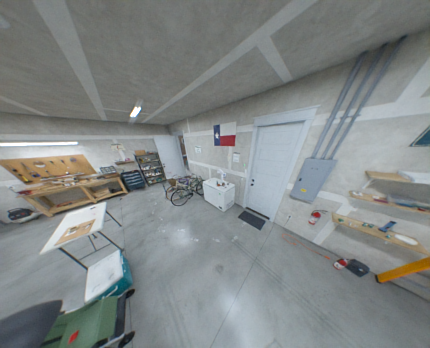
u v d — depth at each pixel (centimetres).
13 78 131.5
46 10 65.9
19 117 279.1
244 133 237.7
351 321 127.7
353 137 133.8
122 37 80.5
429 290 130.8
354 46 100.4
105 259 169.4
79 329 104.7
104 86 147.9
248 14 68.7
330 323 126.4
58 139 325.3
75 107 232.4
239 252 203.9
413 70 99.5
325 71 131.0
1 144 254.0
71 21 70.9
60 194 361.5
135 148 463.0
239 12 67.4
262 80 146.7
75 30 76.1
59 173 344.9
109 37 80.5
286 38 86.5
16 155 291.6
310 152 167.9
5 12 68.1
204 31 77.5
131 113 276.8
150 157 516.8
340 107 132.5
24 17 70.0
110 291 143.4
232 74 129.4
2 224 311.5
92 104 215.6
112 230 269.4
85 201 372.5
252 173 272.3
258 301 143.4
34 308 83.6
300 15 71.4
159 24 72.2
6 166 286.8
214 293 152.2
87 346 96.1
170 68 114.4
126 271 167.9
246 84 155.2
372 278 163.2
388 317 130.7
